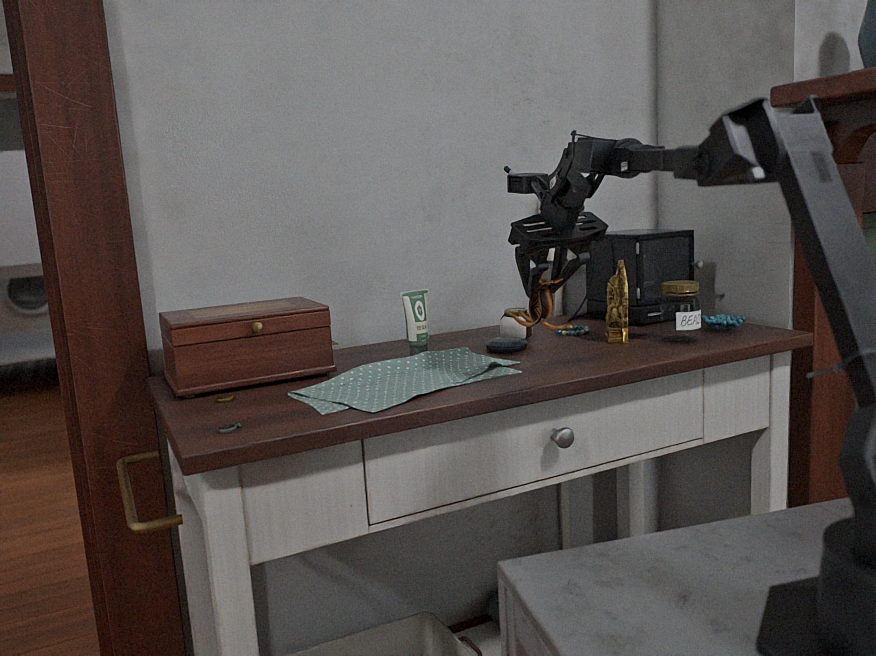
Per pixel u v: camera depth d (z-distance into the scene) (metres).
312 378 1.035
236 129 1.141
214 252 1.149
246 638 0.815
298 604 1.287
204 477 0.772
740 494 1.436
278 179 1.179
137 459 1.040
